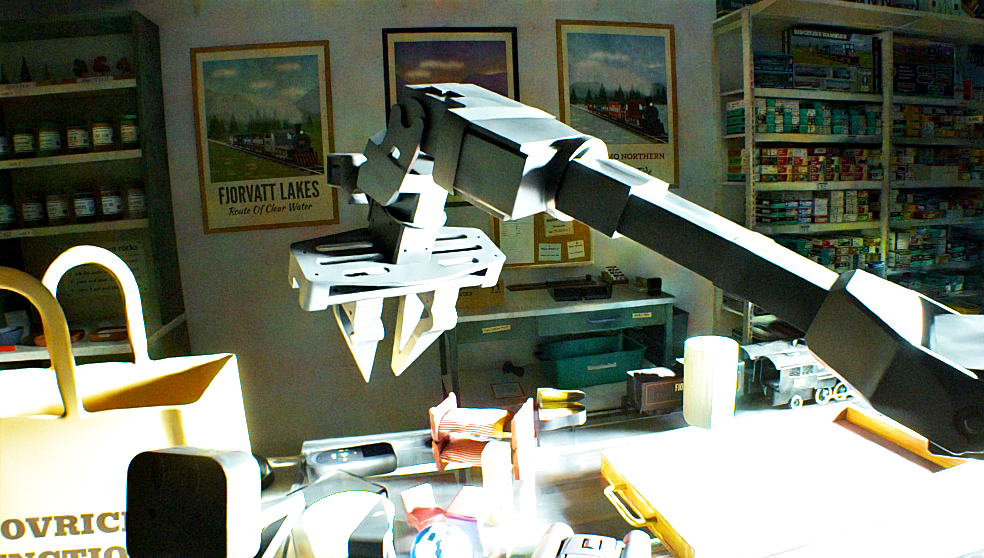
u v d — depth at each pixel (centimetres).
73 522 40.8
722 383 86.2
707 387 86.5
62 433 39.7
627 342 257.4
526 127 30.1
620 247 274.2
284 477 85.1
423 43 241.1
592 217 28.3
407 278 38.9
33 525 40.2
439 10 240.7
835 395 94.9
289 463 89.6
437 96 33.0
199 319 240.6
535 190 29.0
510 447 80.5
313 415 257.4
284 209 240.6
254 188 236.6
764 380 96.9
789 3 221.5
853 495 64.9
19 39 202.7
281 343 249.6
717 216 28.6
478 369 269.6
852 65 258.5
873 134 263.8
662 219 26.5
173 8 218.4
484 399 230.1
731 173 267.8
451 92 33.6
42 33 199.5
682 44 264.7
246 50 226.8
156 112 214.1
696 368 87.1
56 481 40.1
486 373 261.0
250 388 249.7
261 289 244.3
